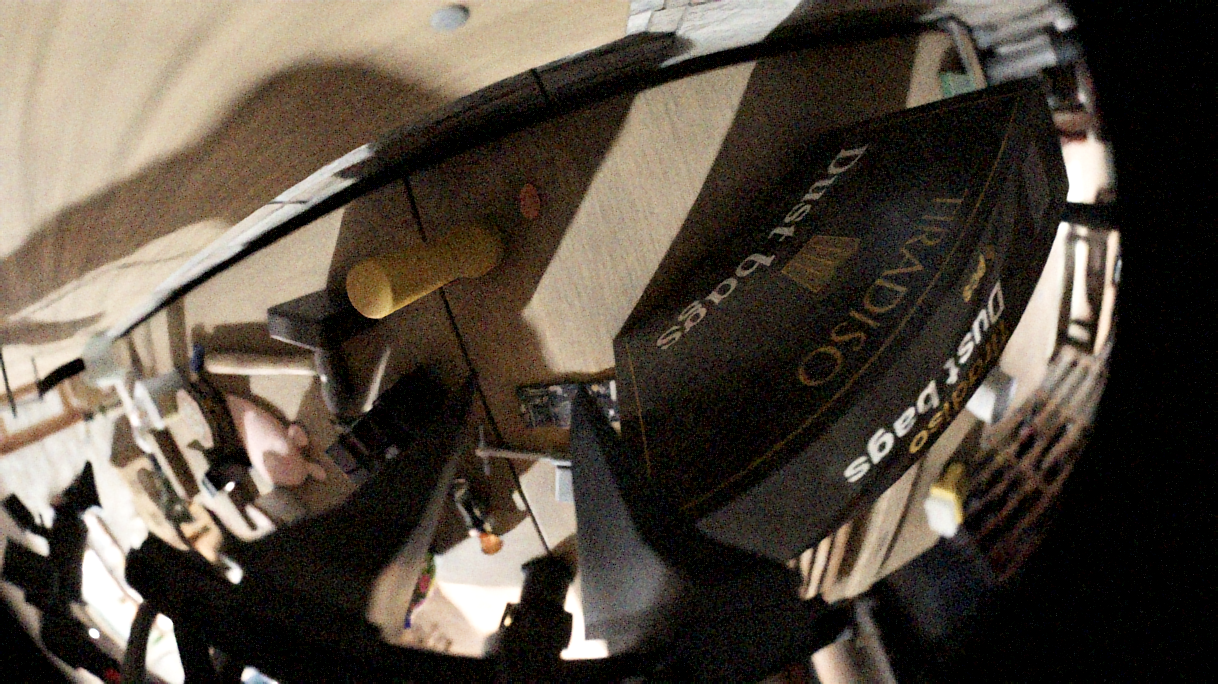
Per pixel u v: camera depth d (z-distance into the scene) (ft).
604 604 0.186
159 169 0.242
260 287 1.216
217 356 1.300
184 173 0.279
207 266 1.300
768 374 0.342
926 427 0.171
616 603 0.173
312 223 1.097
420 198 0.984
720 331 0.516
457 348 1.021
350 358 1.134
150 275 0.560
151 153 0.211
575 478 0.302
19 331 0.297
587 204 0.876
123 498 5.561
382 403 0.792
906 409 0.181
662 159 0.814
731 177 0.774
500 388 1.006
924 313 0.178
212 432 1.324
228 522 8.086
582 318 0.918
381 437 0.763
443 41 0.273
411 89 0.345
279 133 0.314
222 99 0.209
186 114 0.198
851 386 0.218
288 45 0.193
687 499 0.287
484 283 0.971
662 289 0.857
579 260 0.900
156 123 0.182
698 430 0.371
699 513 0.258
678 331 0.645
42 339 0.463
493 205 0.935
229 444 1.548
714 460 0.306
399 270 0.477
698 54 0.760
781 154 0.727
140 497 5.465
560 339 0.941
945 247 0.183
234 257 1.356
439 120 0.813
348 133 0.394
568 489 0.946
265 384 1.307
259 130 0.287
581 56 0.667
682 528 0.184
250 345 1.294
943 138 0.237
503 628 0.770
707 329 0.557
